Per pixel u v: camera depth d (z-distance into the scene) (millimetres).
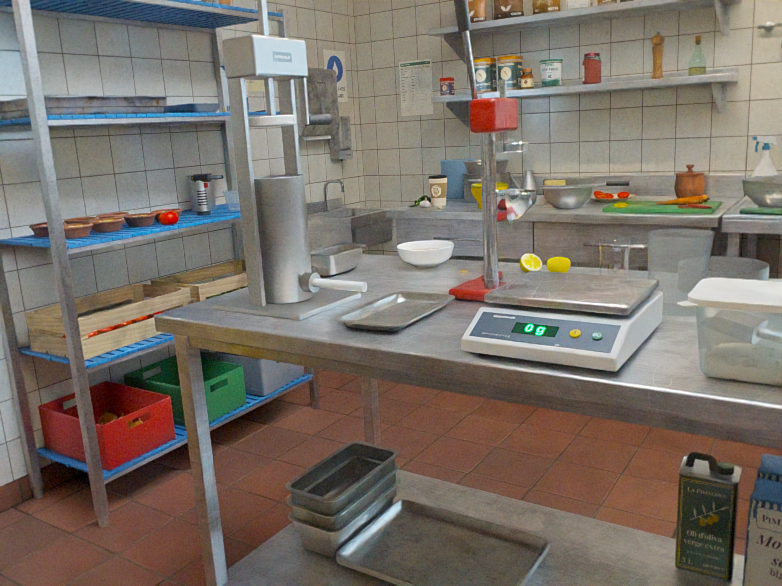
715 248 2785
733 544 1622
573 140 3534
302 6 3700
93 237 2369
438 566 1747
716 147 3185
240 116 1468
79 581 2117
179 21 2919
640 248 2767
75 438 2505
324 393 3551
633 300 1128
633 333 1111
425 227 3334
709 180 3213
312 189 3886
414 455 2822
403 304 1550
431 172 4019
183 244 3163
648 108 3308
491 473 2641
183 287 2828
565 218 2920
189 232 3184
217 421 2819
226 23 3042
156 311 2611
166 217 2570
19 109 2254
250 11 2795
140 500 2583
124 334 2495
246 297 1654
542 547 1781
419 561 1772
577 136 3519
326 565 1799
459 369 1169
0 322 2481
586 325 1113
